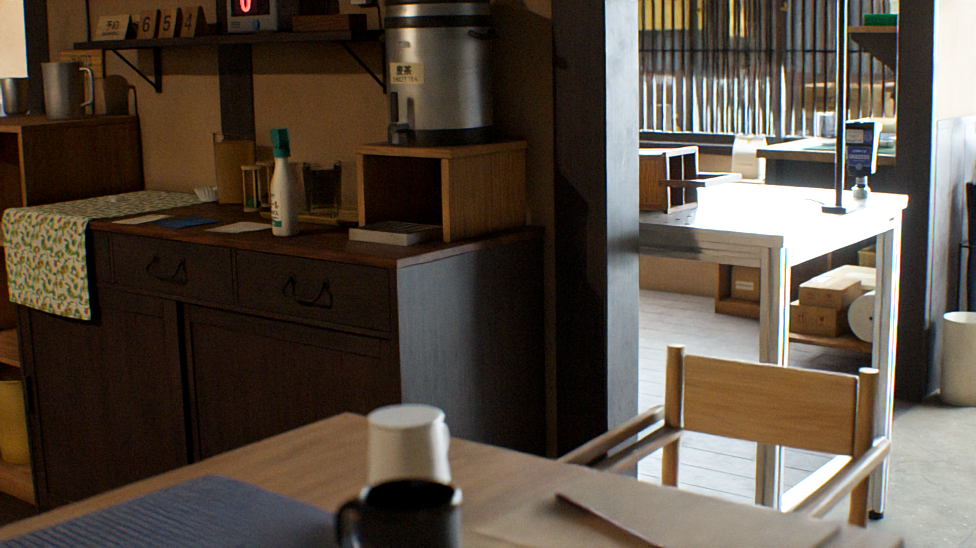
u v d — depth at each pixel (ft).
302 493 4.497
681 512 4.206
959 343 13.124
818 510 4.933
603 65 7.934
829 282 14.852
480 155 7.978
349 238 8.077
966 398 13.182
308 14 9.487
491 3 8.412
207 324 8.582
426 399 7.644
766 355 8.269
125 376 9.237
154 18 9.969
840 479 5.231
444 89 7.864
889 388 10.024
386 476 4.155
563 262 8.370
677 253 8.553
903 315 13.419
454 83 7.872
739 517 4.145
